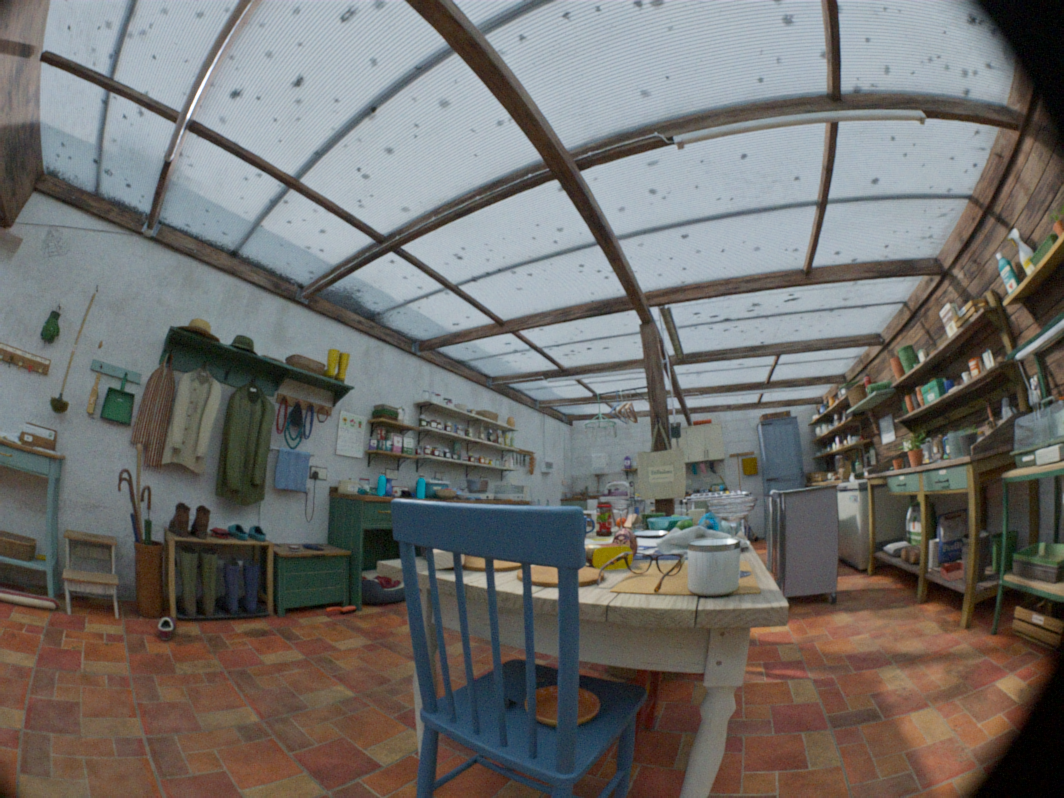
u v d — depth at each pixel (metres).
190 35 0.606
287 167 1.463
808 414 4.644
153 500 1.612
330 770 0.629
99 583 1.006
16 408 0.891
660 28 0.707
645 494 2.029
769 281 1.897
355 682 1.236
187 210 1.652
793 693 0.783
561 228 1.910
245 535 1.869
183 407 1.764
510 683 0.703
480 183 1.622
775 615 0.341
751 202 1.394
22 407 0.929
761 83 0.769
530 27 0.804
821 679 0.782
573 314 2.770
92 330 1.366
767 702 0.800
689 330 2.937
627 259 1.915
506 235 2.025
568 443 7.122
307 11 0.680
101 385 1.413
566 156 1.196
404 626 2.054
